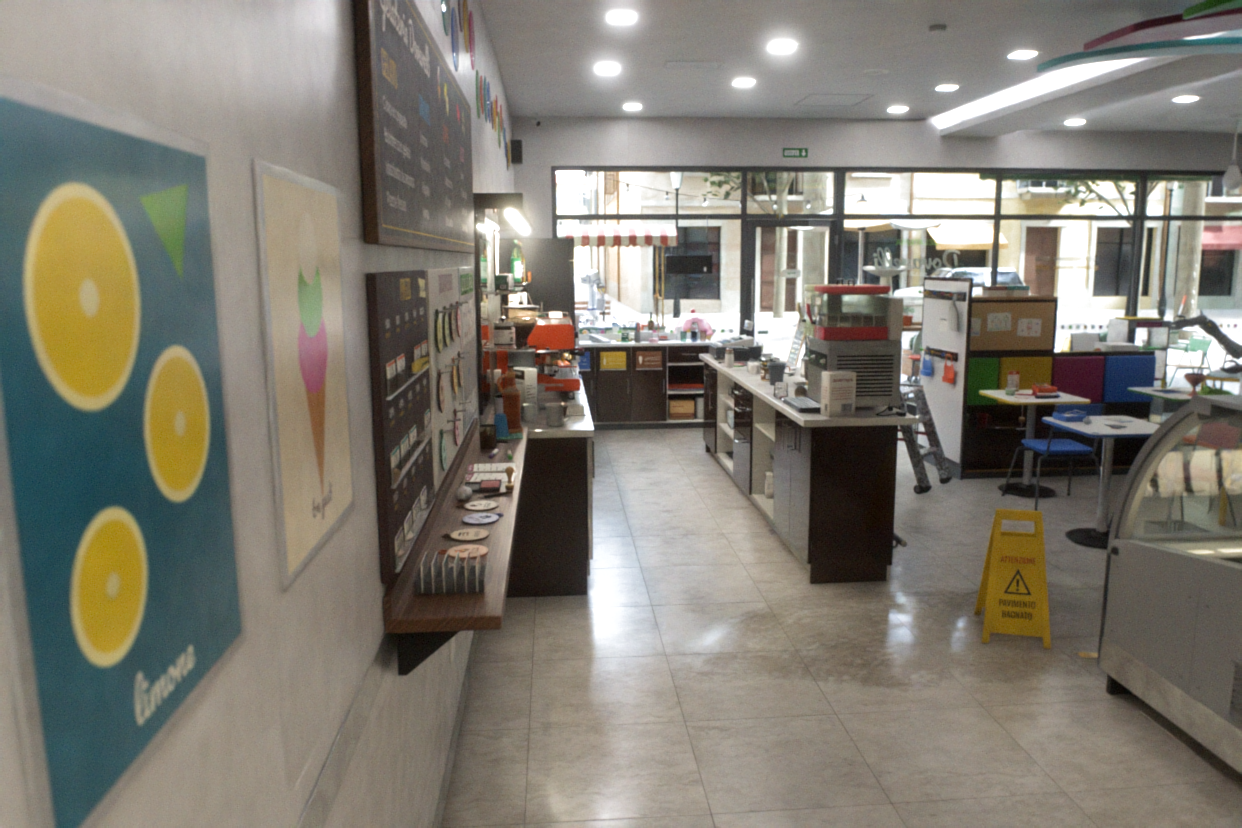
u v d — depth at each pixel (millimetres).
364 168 1846
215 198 1048
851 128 9574
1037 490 6241
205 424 988
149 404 851
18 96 644
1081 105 7720
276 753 1232
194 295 964
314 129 1494
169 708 879
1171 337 10843
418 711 2474
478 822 2858
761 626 4392
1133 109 8389
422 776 2516
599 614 4557
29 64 669
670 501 6693
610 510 6461
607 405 9434
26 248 652
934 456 7109
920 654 4061
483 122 5270
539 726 3456
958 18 5571
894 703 3612
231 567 1059
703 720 3495
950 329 7291
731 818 2872
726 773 3127
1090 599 4692
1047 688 3720
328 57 1595
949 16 5526
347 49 1746
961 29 5840
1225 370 6470
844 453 4862
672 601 4725
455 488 3154
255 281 1186
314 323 1450
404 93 2219
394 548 2039
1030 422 6797
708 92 8052
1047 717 3482
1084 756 3201
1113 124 9334
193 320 960
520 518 4728
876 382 5011
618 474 7550
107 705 757
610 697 3685
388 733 2037
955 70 7117
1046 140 9756
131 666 802
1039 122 8694
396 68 2107
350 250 1751
